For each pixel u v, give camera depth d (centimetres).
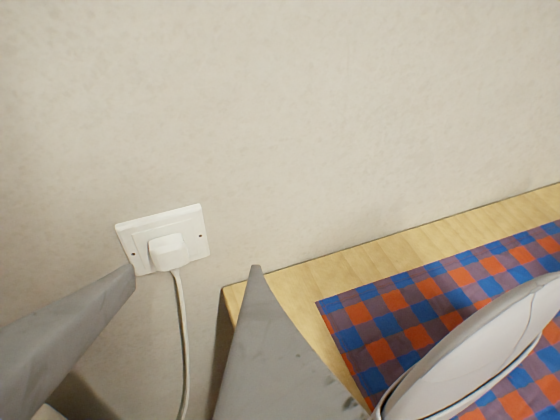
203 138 36.4
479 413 43.3
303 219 50.5
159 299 51.3
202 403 82.2
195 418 86.9
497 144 54.6
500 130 52.5
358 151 45.3
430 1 34.9
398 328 49.9
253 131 37.9
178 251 41.2
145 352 59.4
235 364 9.3
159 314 53.7
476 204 64.6
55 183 34.1
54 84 28.5
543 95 50.5
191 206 41.3
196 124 35.1
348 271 55.6
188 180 39.2
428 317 51.0
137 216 40.1
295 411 7.7
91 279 44.1
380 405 37.3
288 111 37.7
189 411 82.7
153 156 35.8
